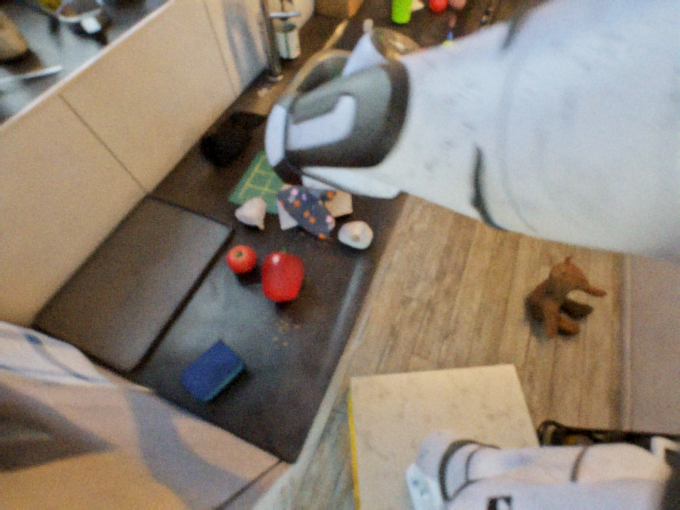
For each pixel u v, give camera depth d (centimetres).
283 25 94.6
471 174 14.0
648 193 8.9
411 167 17.1
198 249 66.8
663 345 129.2
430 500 53.7
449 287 162.7
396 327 152.7
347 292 62.9
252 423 52.0
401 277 165.1
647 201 9.0
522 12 12.5
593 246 13.0
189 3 66.0
